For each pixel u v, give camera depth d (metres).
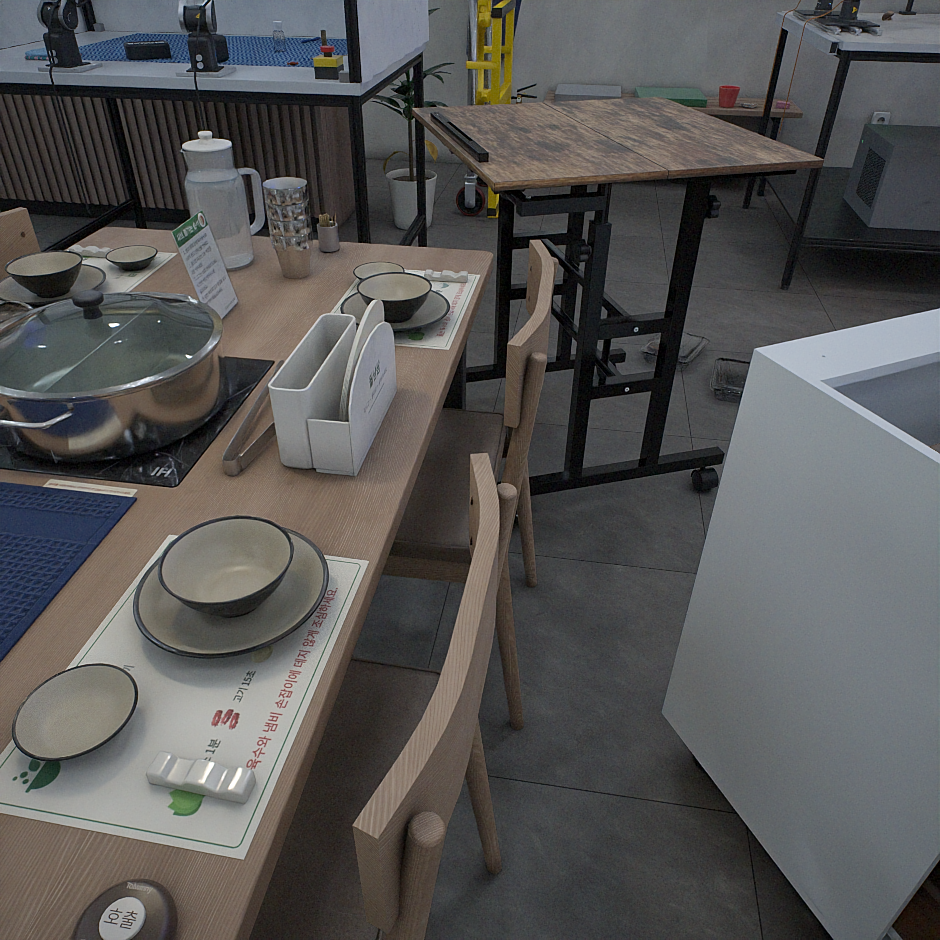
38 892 0.487
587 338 1.689
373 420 0.905
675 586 1.753
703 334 2.837
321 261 1.395
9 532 0.767
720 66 4.299
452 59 4.495
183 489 0.832
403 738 0.903
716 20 4.176
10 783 0.547
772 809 1.114
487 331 2.840
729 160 1.542
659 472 1.988
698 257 3.495
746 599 1.058
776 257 3.504
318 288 1.292
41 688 0.588
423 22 2.819
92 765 0.560
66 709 0.590
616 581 1.765
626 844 1.260
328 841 0.797
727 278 3.290
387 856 0.473
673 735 1.431
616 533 1.904
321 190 3.588
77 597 0.698
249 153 3.529
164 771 0.542
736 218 3.967
